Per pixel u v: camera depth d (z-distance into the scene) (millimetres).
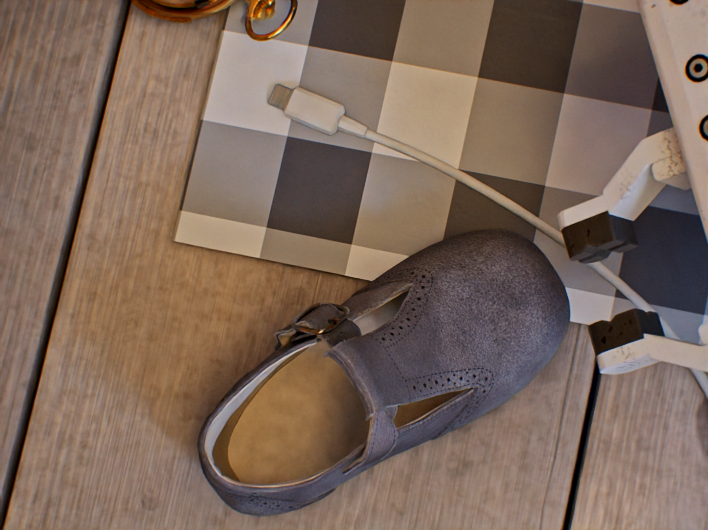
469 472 660
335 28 691
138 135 693
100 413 677
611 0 682
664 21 555
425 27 687
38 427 678
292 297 677
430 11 688
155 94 696
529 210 672
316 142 684
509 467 659
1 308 688
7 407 681
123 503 670
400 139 681
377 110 684
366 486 663
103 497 671
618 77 677
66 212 692
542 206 672
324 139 684
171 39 699
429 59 685
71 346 682
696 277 662
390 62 686
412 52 686
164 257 684
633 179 565
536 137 676
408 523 659
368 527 660
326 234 678
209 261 682
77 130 697
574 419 660
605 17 681
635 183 565
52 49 703
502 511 657
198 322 679
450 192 676
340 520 662
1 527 682
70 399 679
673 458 654
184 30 699
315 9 693
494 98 680
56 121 698
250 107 689
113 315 683
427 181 677
